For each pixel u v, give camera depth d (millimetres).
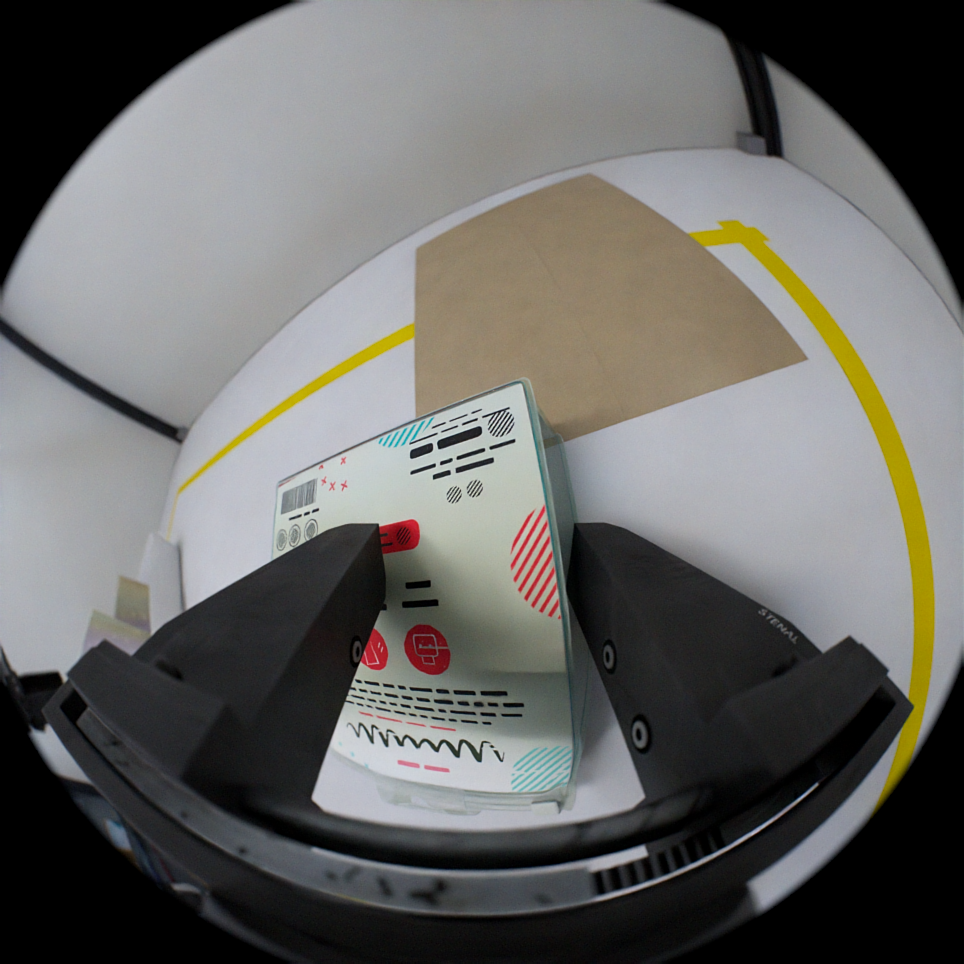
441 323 209
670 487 109
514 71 126
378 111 163
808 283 92
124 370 391
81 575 316
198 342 408
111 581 396
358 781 119
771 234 109
